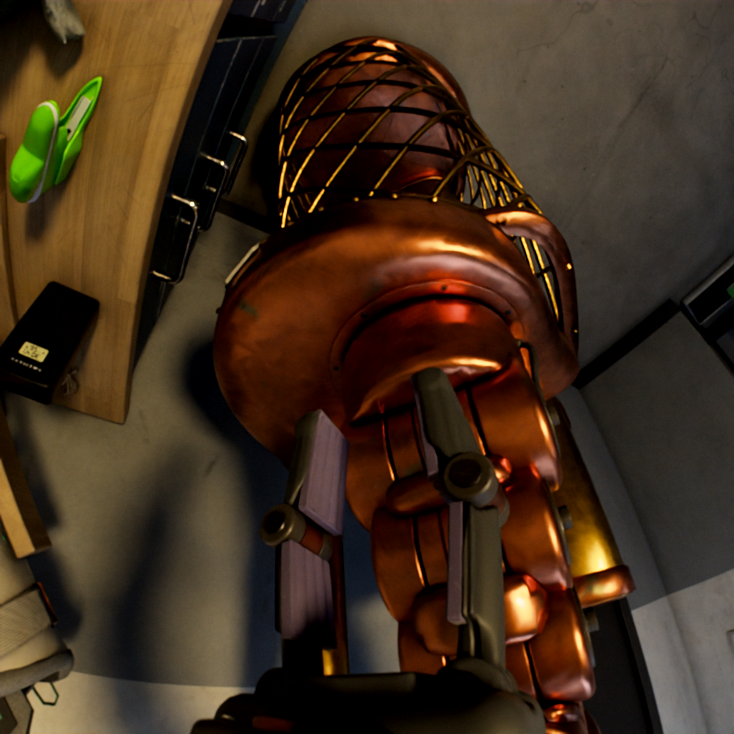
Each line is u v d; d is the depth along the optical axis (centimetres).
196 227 40.4
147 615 40.0
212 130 41.7
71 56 17.3
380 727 5.0
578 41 79.6
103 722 28.6
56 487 42.4
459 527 8.6
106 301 33.8
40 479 41.5
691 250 137.0
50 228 26.8
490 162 57.5
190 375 67.5
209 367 71.2
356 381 26.6
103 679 31.9
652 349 161.8
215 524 53.6
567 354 37.3
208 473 58.2
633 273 146.6
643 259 140.8
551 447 20.4
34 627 19.4
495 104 95.3
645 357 164.3
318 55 68.0
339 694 6.1
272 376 33.2
